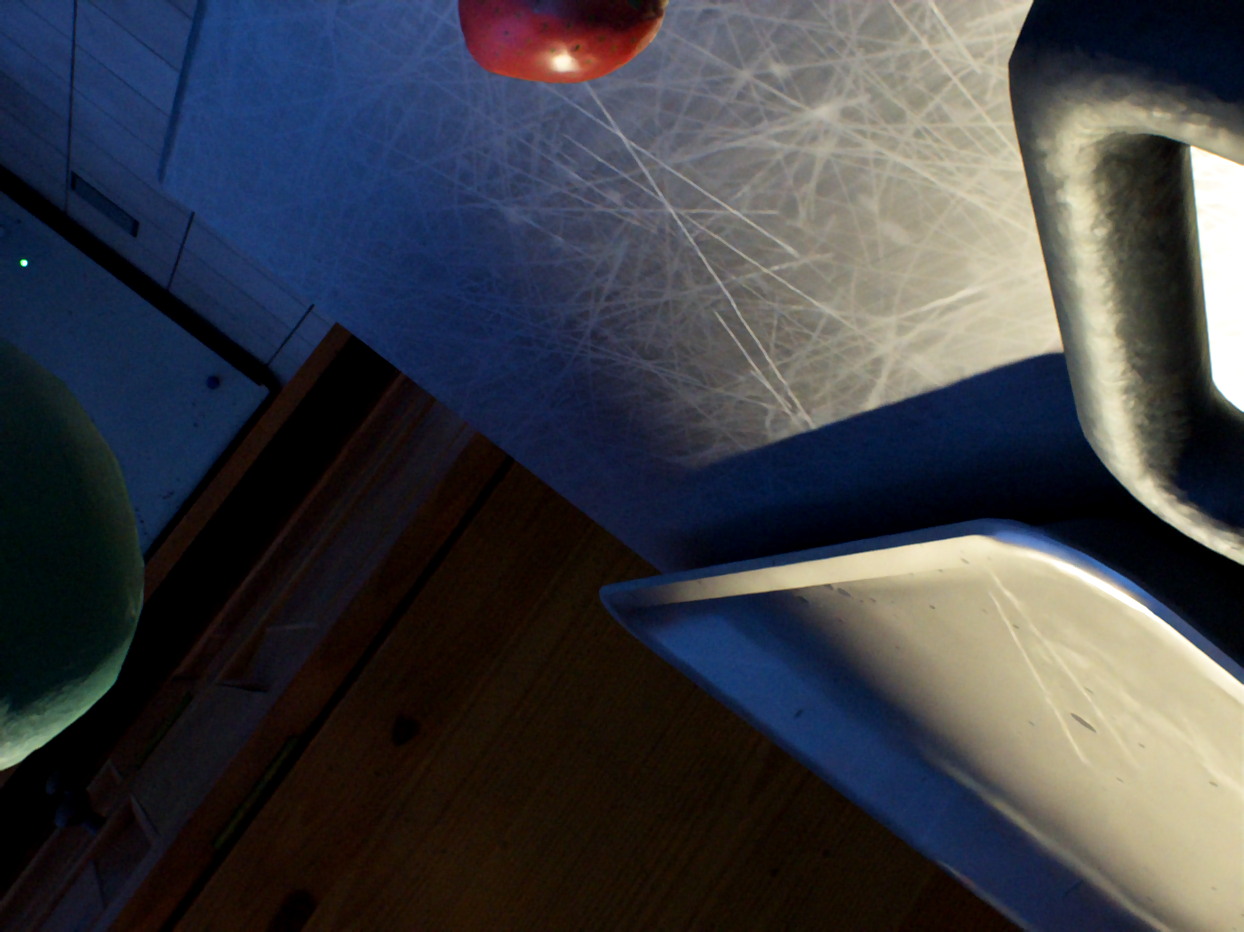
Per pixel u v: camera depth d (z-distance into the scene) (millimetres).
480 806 1136
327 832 1109
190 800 1150
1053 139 116
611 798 1159
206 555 2375
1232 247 222
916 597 407
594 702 1161
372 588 1136
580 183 325
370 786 1118
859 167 260
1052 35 110
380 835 1118
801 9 234
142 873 1111
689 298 341
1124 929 533
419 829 1125
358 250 441
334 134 381
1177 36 104
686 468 432
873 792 522
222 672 1578
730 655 511
